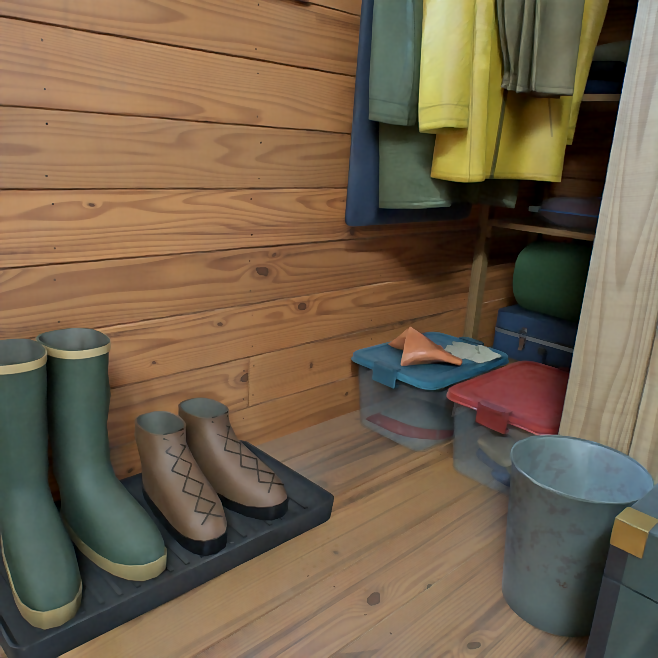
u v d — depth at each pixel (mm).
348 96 1563
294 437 1709
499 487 1520
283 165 1477
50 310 1180
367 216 1560
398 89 1360
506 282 2347
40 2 1038
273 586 1134
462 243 2079
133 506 1128
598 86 1838
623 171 1076
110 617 996
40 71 1064
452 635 1045
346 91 1555
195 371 1451
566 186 2265
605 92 1806
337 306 1731
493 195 1742
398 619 1073
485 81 1303
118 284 1262
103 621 989
